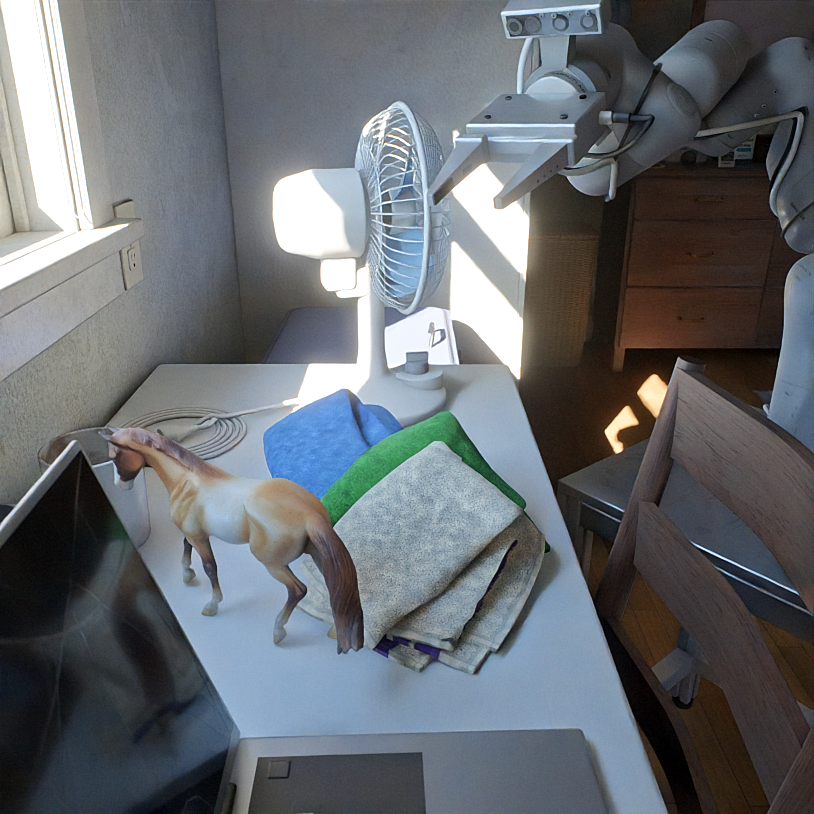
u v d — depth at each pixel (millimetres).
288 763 459
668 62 848
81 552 366
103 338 988
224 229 1634
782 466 572
